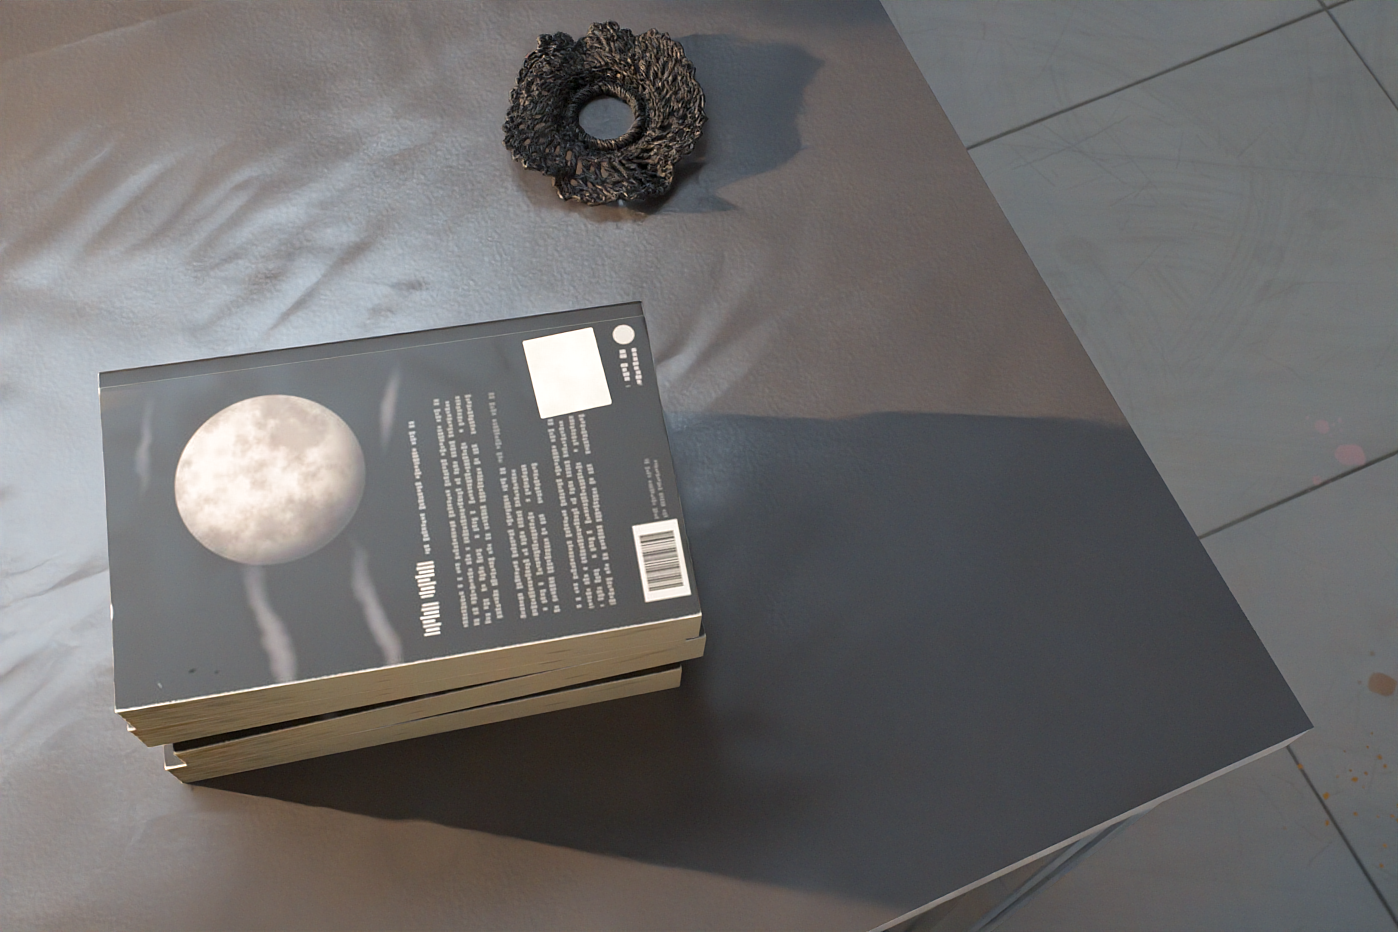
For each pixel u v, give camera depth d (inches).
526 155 30.52
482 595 23.45
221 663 22.89
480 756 26.86
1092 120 67.63
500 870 26.18
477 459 24.24
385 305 29.95
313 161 31.03
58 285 29.78
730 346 29.96
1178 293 64.69
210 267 30.07
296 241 30.36
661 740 27.09
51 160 30.75
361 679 23.27
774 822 26.66
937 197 31.39
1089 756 27.34
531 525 23.88
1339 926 55.62
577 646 23.74
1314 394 63.24
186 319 29.65
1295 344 64.04
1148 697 27.77
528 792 26.67
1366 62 69.31
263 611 23.21
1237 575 60.26
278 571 23.45
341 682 23.22
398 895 25.97
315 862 26.10
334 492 23.94
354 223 30.57
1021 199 66.04
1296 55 69.25
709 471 28.99
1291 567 60.48
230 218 30.48
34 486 28.30
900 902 26.28
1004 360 30.11
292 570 23.46
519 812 26.54
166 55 31.76
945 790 27.00
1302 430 62.64
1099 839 35.97
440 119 31.53
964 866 26.54
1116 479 29.29
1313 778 57.51
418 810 26.48
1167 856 56.20
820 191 31.32
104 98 31.32
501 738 26.99
